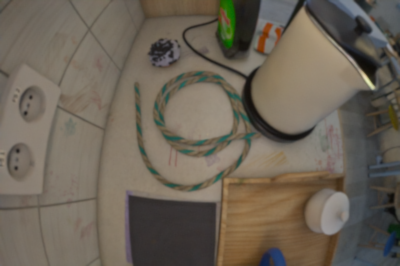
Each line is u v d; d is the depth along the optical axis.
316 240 0.218
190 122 0.292
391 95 1.370
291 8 1.737
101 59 0.240
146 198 0.253
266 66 0.207
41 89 0.098
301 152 0.275
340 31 0.082
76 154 0.202
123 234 0.236
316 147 0.277
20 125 0.074
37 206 0.106
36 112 0.104
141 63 0.332
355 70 0.087
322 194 0.204
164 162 0.274
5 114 0.054
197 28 0.361
